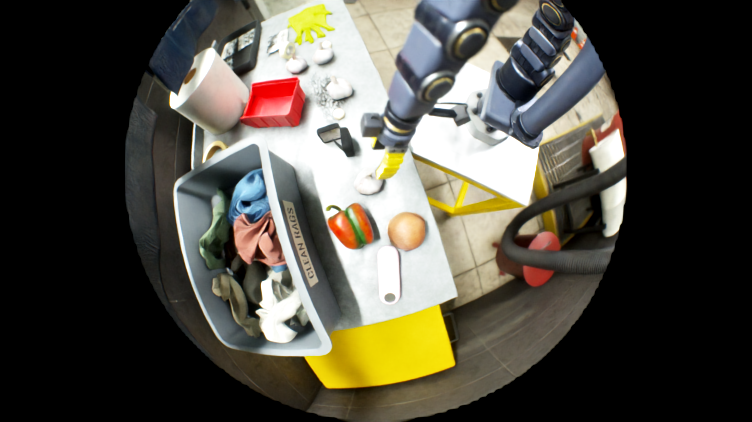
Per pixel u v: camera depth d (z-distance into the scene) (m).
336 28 0.589
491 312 0.871
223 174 0.388
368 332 0.589
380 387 0.517
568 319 0.335
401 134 0.254
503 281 1.144
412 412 0.264
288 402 0.250
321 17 0.607
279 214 0.305
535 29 0.211
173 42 0.209
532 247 0.809
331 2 0.638
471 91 0.587
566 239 1.033
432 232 0.430
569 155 1.199
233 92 0.460
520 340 0.483
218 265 0.337
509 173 0.522
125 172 0.093
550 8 0.129
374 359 0.555
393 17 1.735
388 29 1.687
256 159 0.395
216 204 0.460
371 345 0.574
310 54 0.564
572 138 1.211
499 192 0.514
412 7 1.778
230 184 0.449
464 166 0.534
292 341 0.282
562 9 0.097
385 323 0.596
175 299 0.220
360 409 0.336
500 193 0.517
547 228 1.164
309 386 0.475
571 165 1.162
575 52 1.675
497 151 0.539
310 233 0.430
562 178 1.154
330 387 0.508
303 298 0.272
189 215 0.352
